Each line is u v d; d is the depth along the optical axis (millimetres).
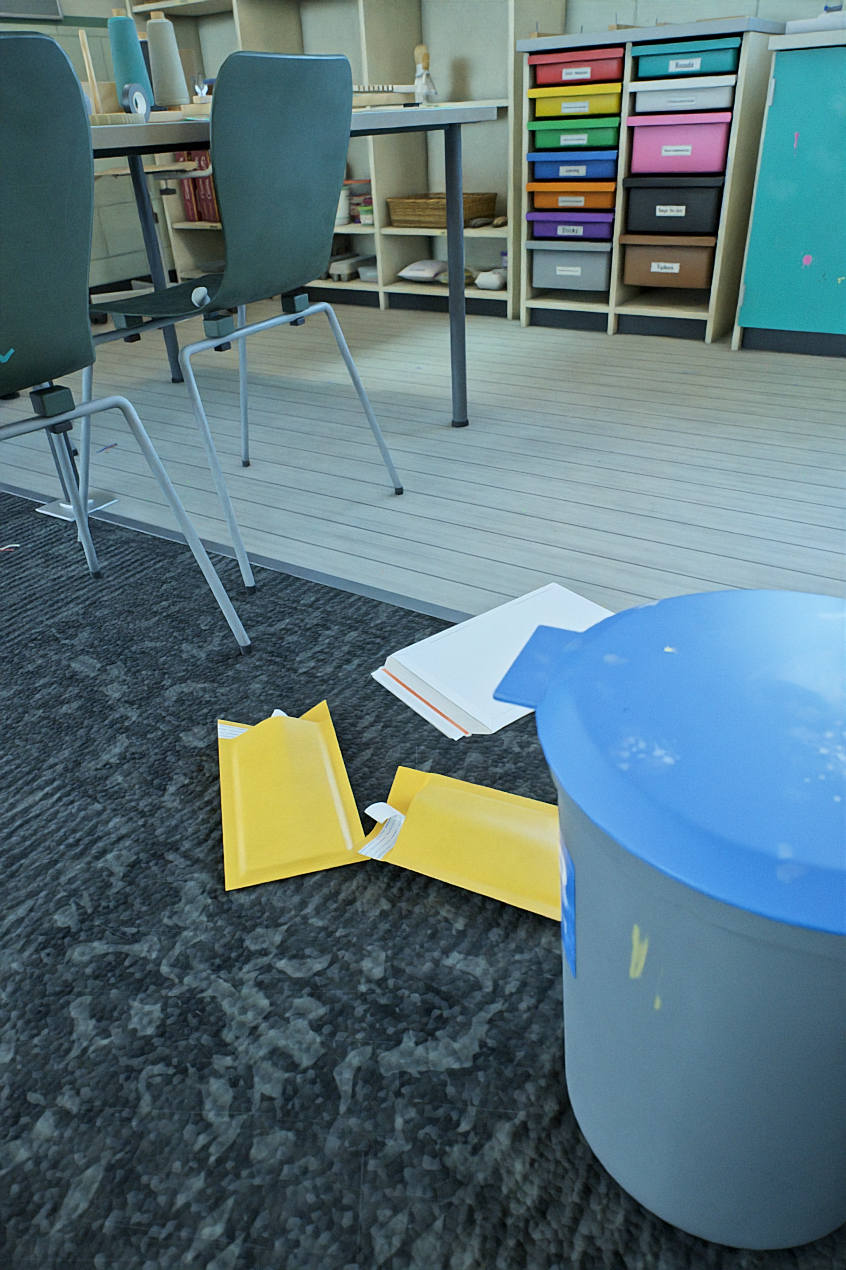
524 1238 593
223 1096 690
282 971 789
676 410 2152
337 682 1188
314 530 1631
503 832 883
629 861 424
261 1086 696
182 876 895
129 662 1259
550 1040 718
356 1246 594
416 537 1582
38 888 890
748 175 2600
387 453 1720
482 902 846
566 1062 666
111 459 2041
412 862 865
